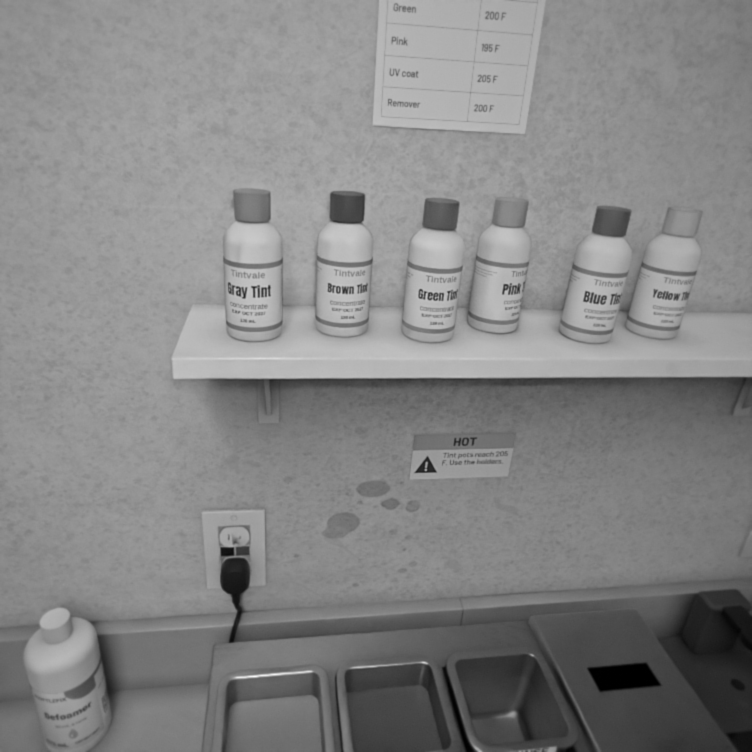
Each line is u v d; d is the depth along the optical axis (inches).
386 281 22.34
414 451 25.85
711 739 21.94
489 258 19.75
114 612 27.34
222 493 25.38
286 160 19.97
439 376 18.60
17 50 17.55
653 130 21.36
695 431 27.77
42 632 23.45
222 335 18.88
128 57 18.03
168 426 23.63
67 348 21.65
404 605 29.37
